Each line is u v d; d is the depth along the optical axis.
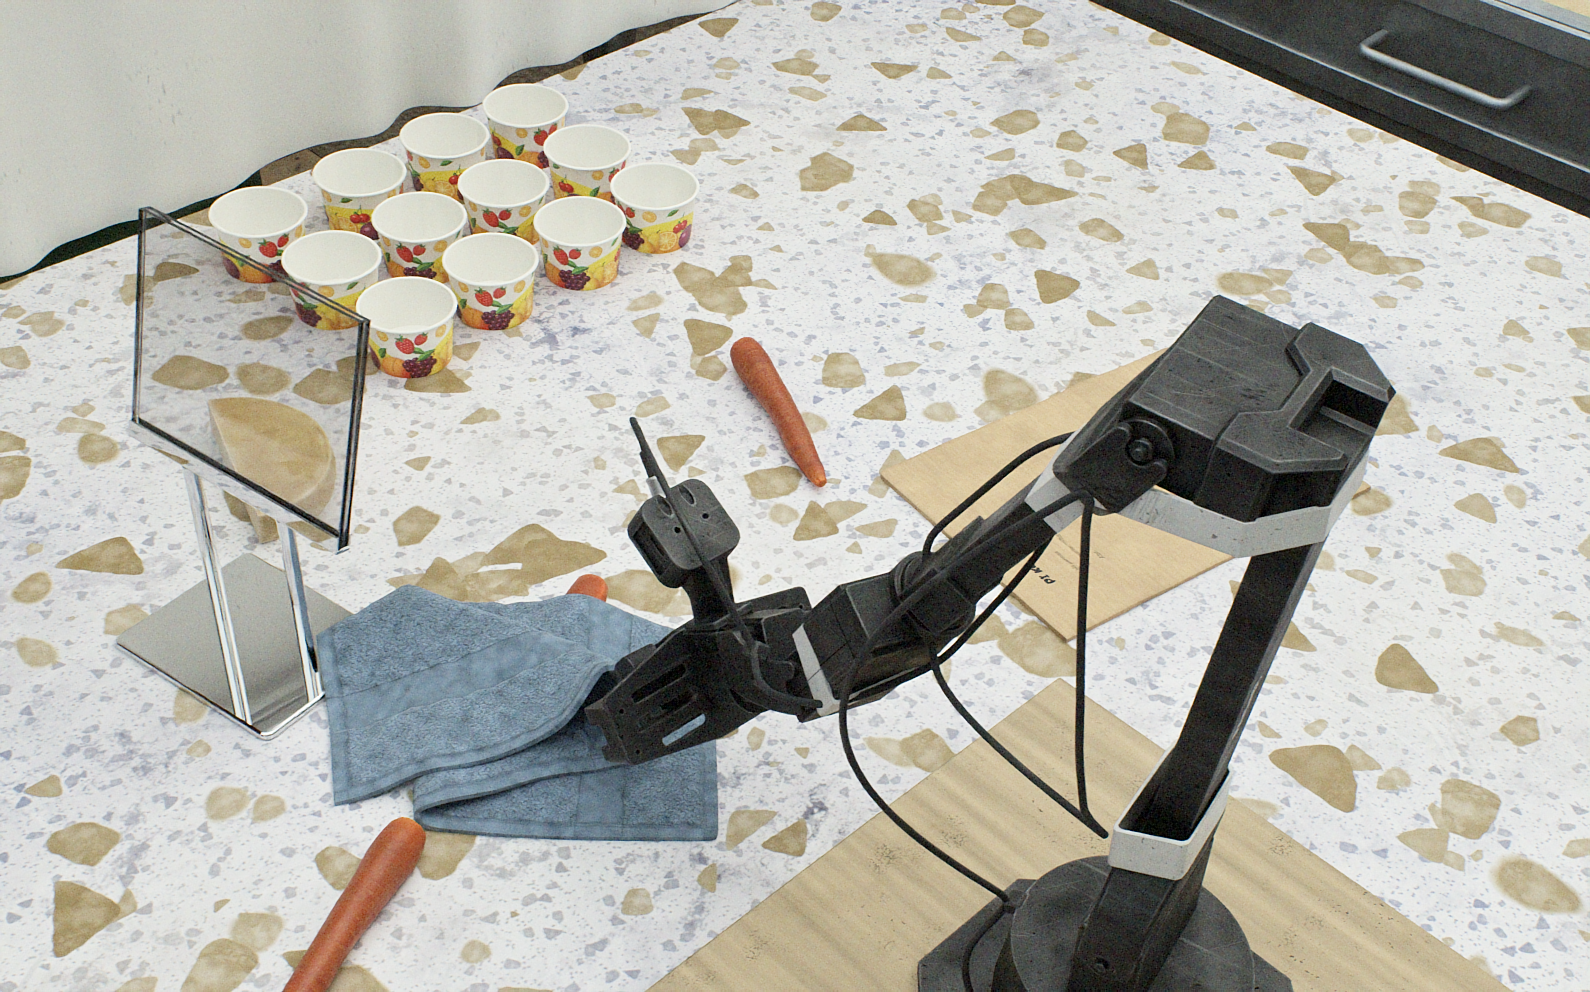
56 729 1.228
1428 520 1.440
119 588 1.324
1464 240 1.730
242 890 1.140
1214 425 0.755
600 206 1.634
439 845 1.170
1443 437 1.516
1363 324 1.627
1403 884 1.184
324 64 1.722
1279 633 0.842
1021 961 1.004
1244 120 1.876
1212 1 2.196
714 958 1.095
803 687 1.002
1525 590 1.387
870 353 1.567
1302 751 1.260
